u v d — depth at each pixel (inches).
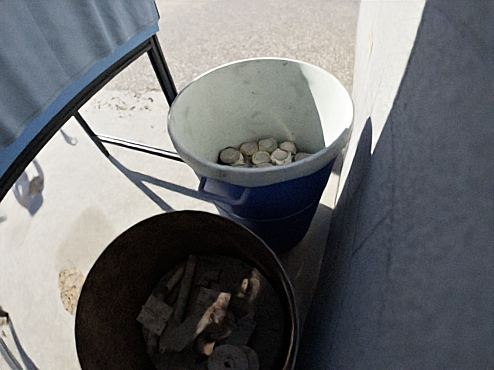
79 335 14.83
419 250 6.69
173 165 53.46
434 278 5.26
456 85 5.84
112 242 19.27
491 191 3.76
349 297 13.85
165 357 22.19
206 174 18.93
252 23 106.97
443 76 6.84
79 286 37.85
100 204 49.09
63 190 53.06
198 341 21.74
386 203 11.93
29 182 56.97
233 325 23.48
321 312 22.52
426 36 8.65
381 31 22.77
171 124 21.46
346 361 9.64
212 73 26.89
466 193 4.76
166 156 44.65
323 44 85.56
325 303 22.35
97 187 52.20
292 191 20.99
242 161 35.50
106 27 16.67
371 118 22.63
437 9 7.19
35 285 38.03
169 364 21.72
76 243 43.62
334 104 24.98
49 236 45.12
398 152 11.53
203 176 21.47
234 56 84.20
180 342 20.35
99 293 18.85
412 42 10.86
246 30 101.07
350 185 28.67
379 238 11.51
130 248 21.60
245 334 21.74
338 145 18.13
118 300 21.57
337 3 125.97
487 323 2.79
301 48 84.09
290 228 29.66
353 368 8.39
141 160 55.66
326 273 28.67
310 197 24.31
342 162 49.71
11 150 12.34
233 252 29.22
